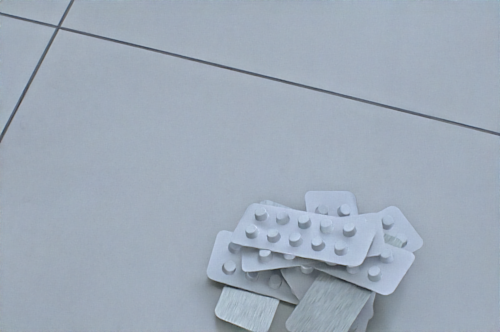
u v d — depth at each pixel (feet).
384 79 2.315
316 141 2.205
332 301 1.860
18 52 2.332
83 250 2.029
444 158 2.188
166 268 2.011
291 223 1.988
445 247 2.057
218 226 2.072
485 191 2.141
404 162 2.179
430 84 2.310
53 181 2.125
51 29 2.377
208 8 2.430
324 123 2.235
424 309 1.973
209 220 2.079
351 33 2.395
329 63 2.338
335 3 2.452
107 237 2.049
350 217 1.985
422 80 2.316
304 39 2.380
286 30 2.395
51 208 2.085
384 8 2.447
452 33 2.405
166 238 2.051
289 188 2.131
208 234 2.060
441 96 2.290
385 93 2.290
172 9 2.425
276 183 2.138
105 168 2.148
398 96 2.286
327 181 2.144
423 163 2.179
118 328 1.931
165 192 2.117
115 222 2.070
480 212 2.109
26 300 1.960
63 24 2.387
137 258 2.022
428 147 2.204
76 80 2.287
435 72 2.332
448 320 1.960
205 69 2.317
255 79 2.303
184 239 2.051
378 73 2.325
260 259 1.951
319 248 1.907
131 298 1.970
